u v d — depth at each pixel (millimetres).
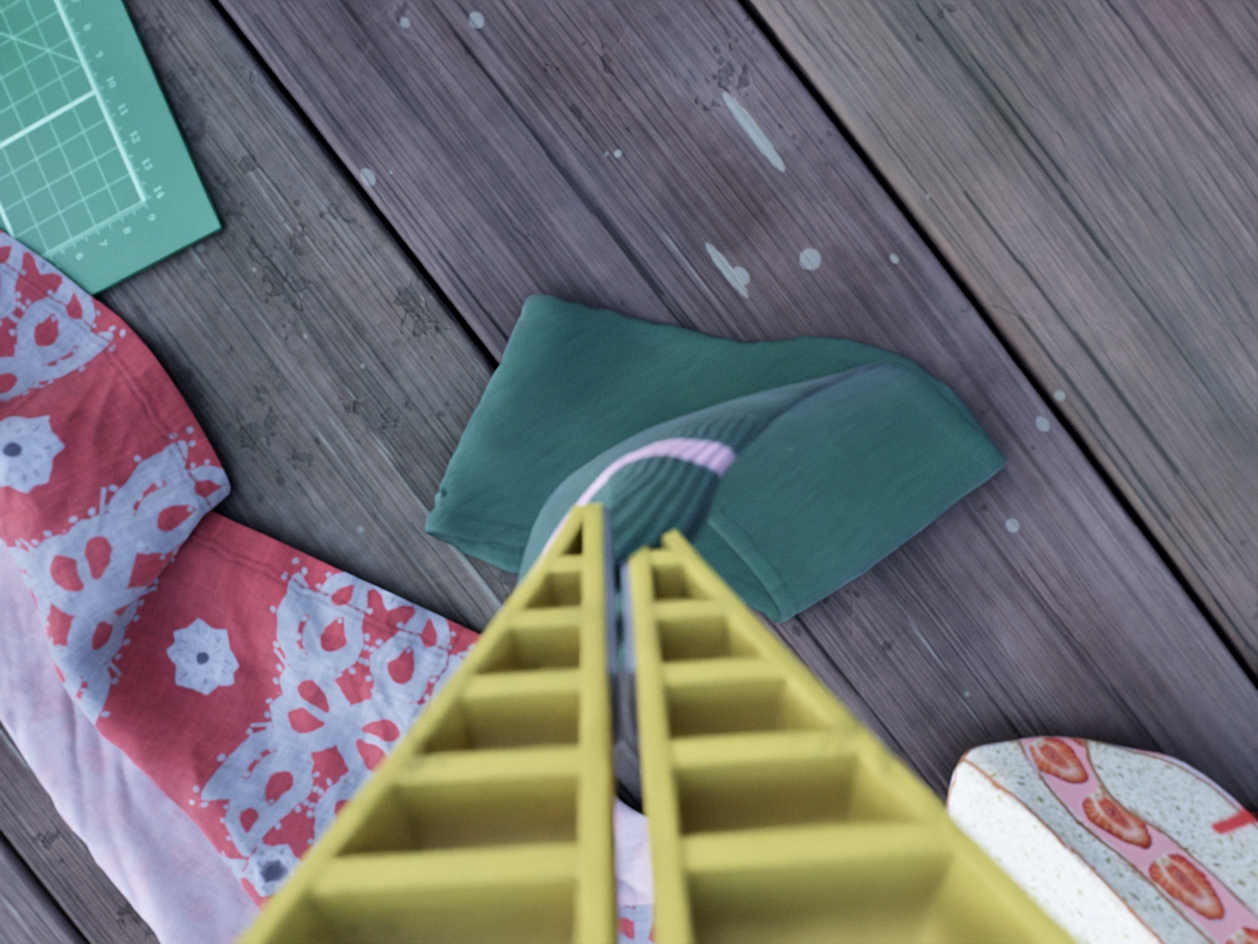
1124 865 201
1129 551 243
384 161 254
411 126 252
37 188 262
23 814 288
